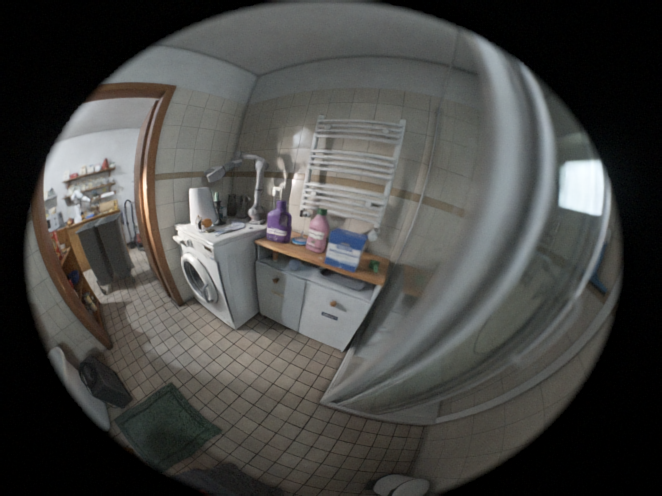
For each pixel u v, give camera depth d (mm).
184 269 986
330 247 753
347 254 738
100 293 726
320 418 572
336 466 225
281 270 969
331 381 845
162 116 381
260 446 315
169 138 556
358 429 497
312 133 835
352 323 893
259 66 505
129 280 1124
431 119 530
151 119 382
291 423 515
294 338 1159
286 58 436
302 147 904
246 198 1229
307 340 1161
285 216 938
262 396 658
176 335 859
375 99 584
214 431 315
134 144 1015
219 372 731
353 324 893
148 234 850
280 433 434
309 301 955
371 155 705
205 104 576
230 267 879
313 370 915
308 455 303
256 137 984
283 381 796
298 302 1000
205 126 724
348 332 939
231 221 1054
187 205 977
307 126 821
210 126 758
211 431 307
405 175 756
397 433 435
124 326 652
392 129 594
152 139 443
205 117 666
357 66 455
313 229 855
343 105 671
